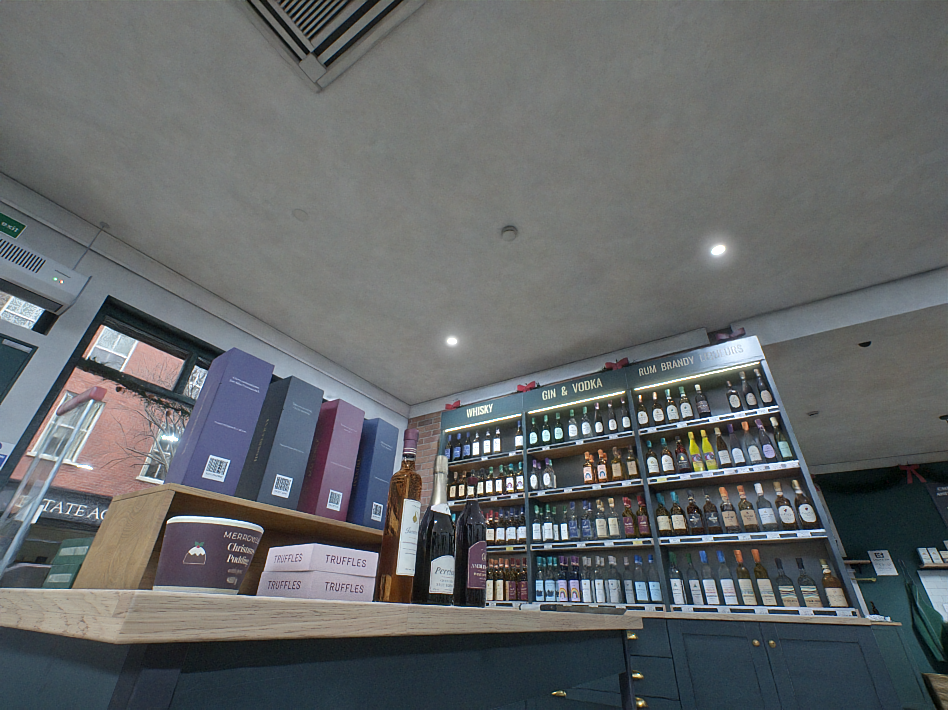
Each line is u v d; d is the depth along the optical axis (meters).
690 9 1.684
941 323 2.928
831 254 2.773
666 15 1.704
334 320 3.589
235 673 0.470
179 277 3.153
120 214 2.674
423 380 4.474
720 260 2.850
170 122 2.150
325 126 2.142
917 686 4.772
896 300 2.896
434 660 0.728
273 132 2.178
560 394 3.721
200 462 0.794
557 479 3.687
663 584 2.685
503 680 0.877
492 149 2.220
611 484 3.145
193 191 2.507
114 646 0.456
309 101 2.038
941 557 5.313
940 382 4.164
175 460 0.828
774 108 1.998
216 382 0.880
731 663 2.269
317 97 2.021
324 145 2.230
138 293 2.971
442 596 0.859
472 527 1.023
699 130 2.099
